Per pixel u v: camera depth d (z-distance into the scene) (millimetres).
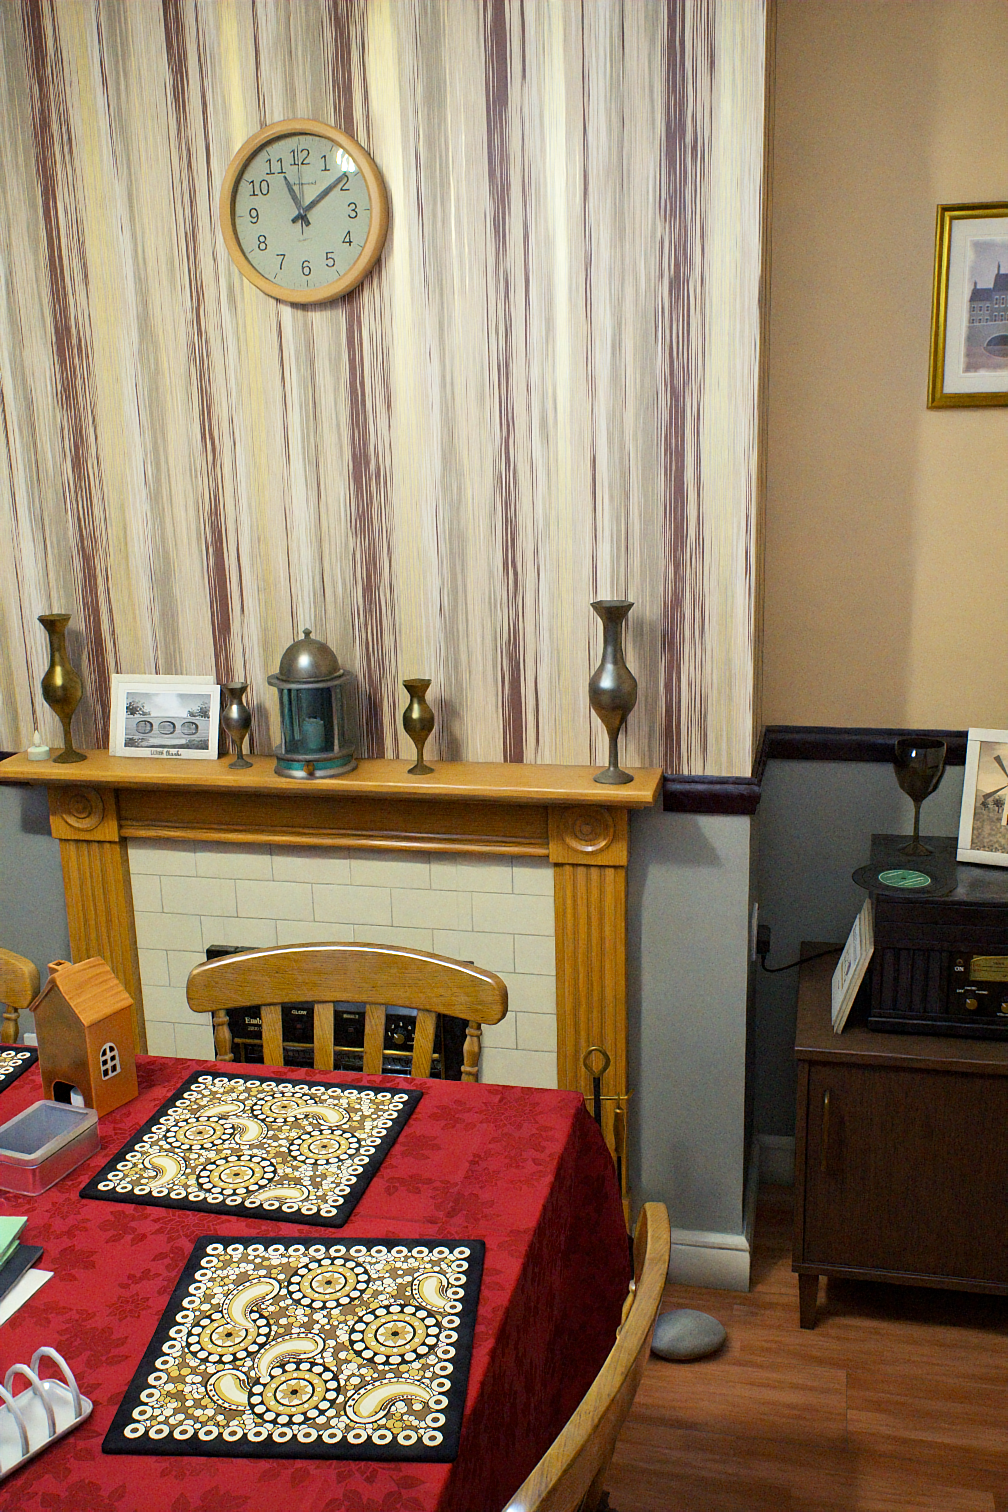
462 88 2227
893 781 2738
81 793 2639
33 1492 1209
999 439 2539
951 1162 2386
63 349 2482
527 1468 1496
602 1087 2574
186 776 2474
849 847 2790
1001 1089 2334
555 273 2269
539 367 2312
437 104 2242
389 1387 1319
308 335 2381
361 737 2548
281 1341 1386
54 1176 1679
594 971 2515
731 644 2360
